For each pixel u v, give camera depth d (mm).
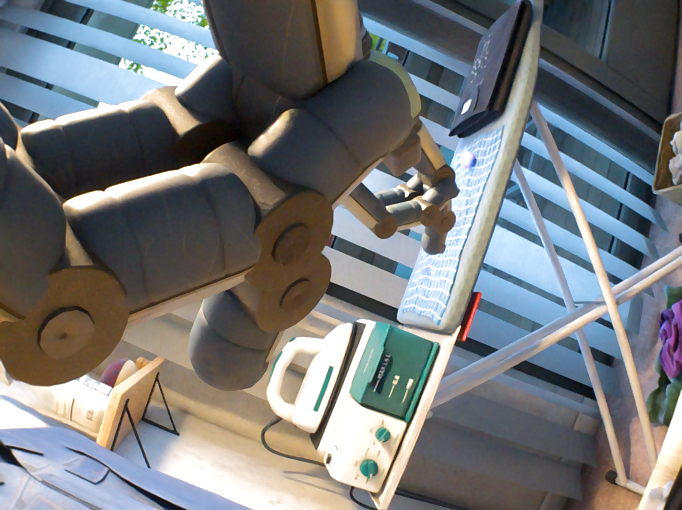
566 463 1676
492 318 1644
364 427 1097
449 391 1212
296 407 1266
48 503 536
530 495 1711
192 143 87
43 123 75
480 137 1300
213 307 110
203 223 69
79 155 75
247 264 75
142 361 1309
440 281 1193
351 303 1711
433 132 1595
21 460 600
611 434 1430
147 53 1498
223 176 73
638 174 1684
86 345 62
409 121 83
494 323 1630
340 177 80
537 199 2981
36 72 1427
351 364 1242
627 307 1683
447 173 387
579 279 1659
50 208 54
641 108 1897
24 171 51
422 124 364
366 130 79
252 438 1589
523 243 1643
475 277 1087
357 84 78
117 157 79
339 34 74
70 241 58
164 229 65
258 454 1445
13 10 1433
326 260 109
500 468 1572
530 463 1623
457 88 1782
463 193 1275
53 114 1413
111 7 1467
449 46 1589
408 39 1629
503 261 1610
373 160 82
